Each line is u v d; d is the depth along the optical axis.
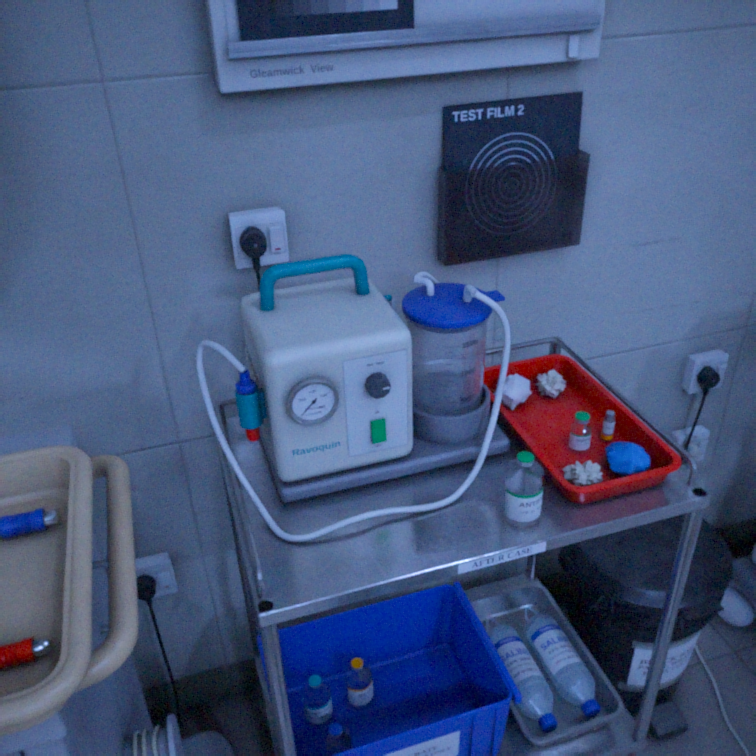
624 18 1.189
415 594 1.390
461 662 1.417
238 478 1.003
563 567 1.543
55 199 1.062
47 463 0.752
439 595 1.411
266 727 1.618
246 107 1.080
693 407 1.692
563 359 1.258
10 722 0.505
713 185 1.404
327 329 0.952
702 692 1.658
